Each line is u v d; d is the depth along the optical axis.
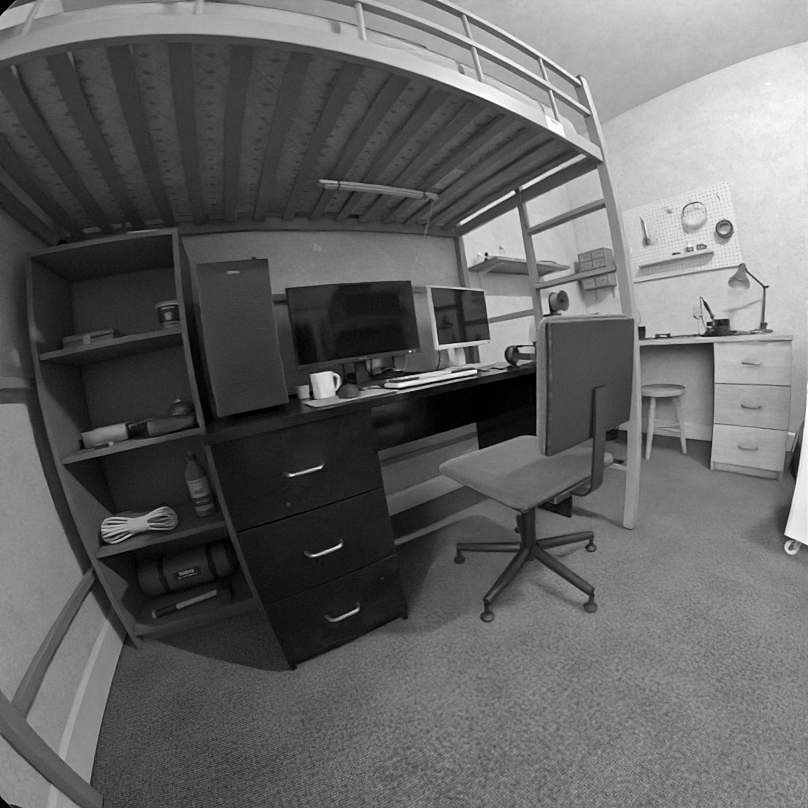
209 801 0.364
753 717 0.348
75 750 0.332
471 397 1.756
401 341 1.270
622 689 0.559
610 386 0.763
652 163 1.729
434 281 1.761
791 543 0.719
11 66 0.174
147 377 1.031
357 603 0.831
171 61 0.376
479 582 1.082
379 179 1.104
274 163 0.848
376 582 0.866
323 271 1.443
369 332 1.208
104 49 0.283
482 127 0.840
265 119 0.659
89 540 0.727
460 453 1.936
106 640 0.705
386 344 1.243
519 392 1.528
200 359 1.106
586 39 1.121
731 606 0.658
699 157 1.449
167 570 0.978
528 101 0.801
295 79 0.535
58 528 0.691
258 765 0.472
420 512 1.696
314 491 0.762
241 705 0.633
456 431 1.908
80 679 0.508
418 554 1.316
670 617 0.714
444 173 1.089
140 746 0.450
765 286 1.324
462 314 1.416
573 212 1.123
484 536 1.377
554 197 2.302
